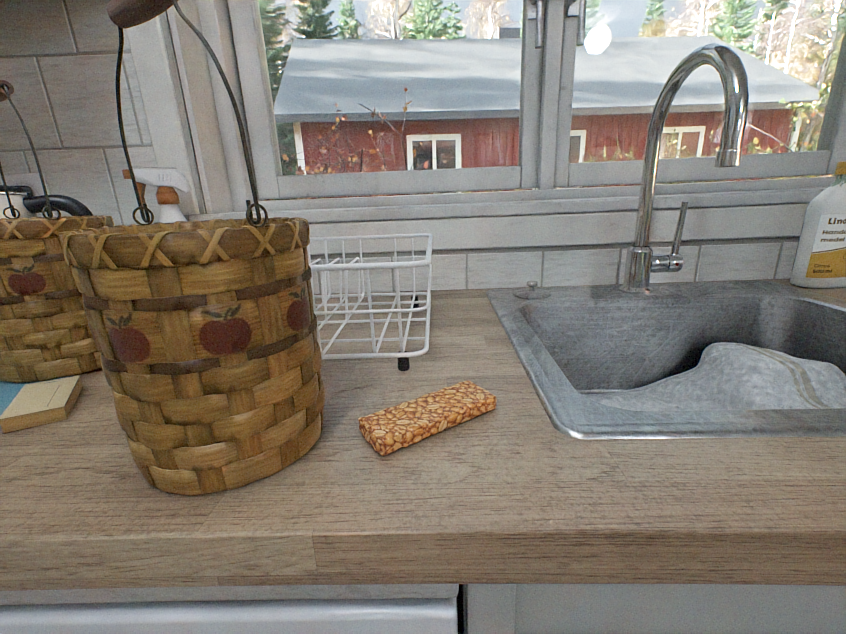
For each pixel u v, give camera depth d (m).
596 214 0.781
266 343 0.269
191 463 0.265
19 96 0.753
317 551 0.245
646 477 0.277
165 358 0.245
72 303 0.460
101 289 0.234
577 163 0.896
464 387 0.382
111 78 0.740
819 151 0.878
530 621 0.322
